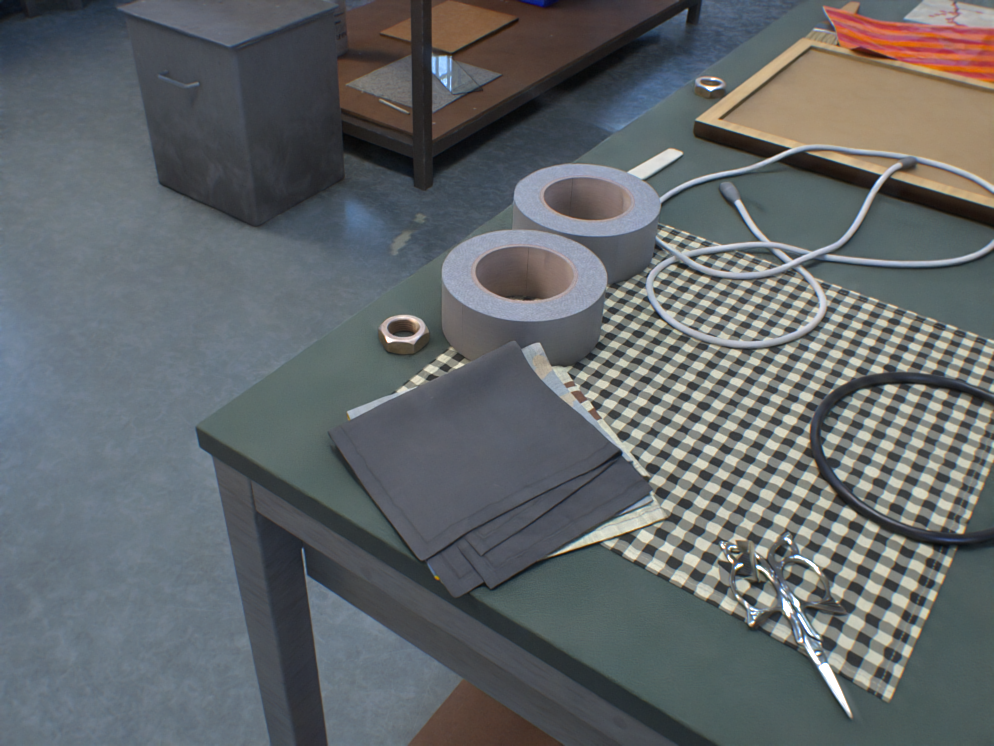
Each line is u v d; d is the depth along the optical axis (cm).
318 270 238.7
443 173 280.4
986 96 111.7
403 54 314.8
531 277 78.7
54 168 277.1
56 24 368.0
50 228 251.2
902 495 63.0
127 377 204.6
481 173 280.9
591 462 62.8
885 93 111.7
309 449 65.3
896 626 54.9
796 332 76.0
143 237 248.9
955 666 53.0
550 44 325.0
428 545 58.1
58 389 201.0
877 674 52.4
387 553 59.5
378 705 145.6
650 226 80.8
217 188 255.3
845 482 63.9
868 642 54.0
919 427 68.3
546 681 56.8
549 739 123.6
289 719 85.9
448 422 65.6
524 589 56.5
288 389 70.1
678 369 72.9
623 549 58.9
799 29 132.5
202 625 156.1
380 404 66.3
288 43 238.2
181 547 168.7
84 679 147.9
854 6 137.2
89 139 292.2
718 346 75.2
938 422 68.8
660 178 97.2
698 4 379.9
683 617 55.2
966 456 66.1
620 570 57.7
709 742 49.4
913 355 74.9
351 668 150.5
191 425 193.4
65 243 245.7
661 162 99.0
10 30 361.9
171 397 199.9
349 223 256.8
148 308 224.4
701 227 89.7
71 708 144.0
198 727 142.1
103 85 324.0
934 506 62.3
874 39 129.3
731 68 120.7
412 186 273.8
